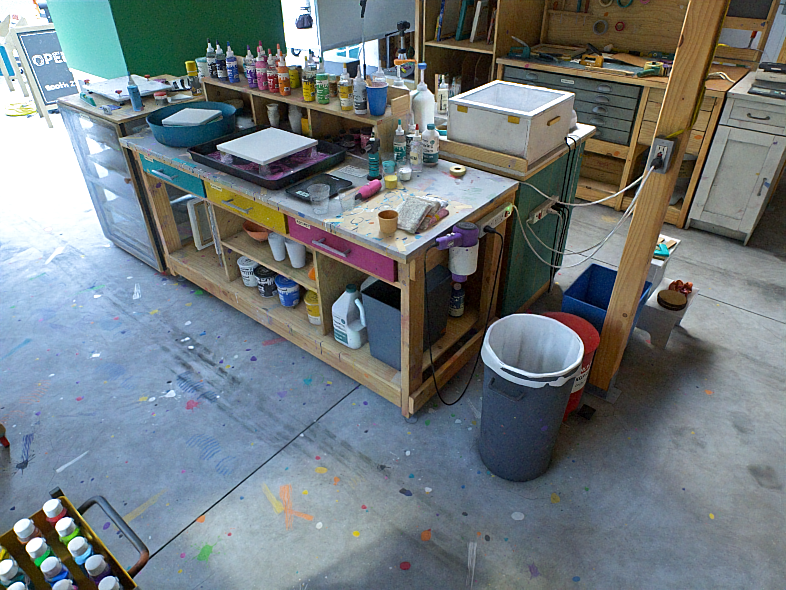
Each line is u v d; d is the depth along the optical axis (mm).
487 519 1865
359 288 2459
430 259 1802
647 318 2566
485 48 3943
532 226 2463
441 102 2757
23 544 1050
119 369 2515
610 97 3483
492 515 1877
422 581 1692
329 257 2214
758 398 2311
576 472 2018
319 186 2064
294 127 2712
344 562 1746
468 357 2380
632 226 1891
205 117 2558
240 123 2779
